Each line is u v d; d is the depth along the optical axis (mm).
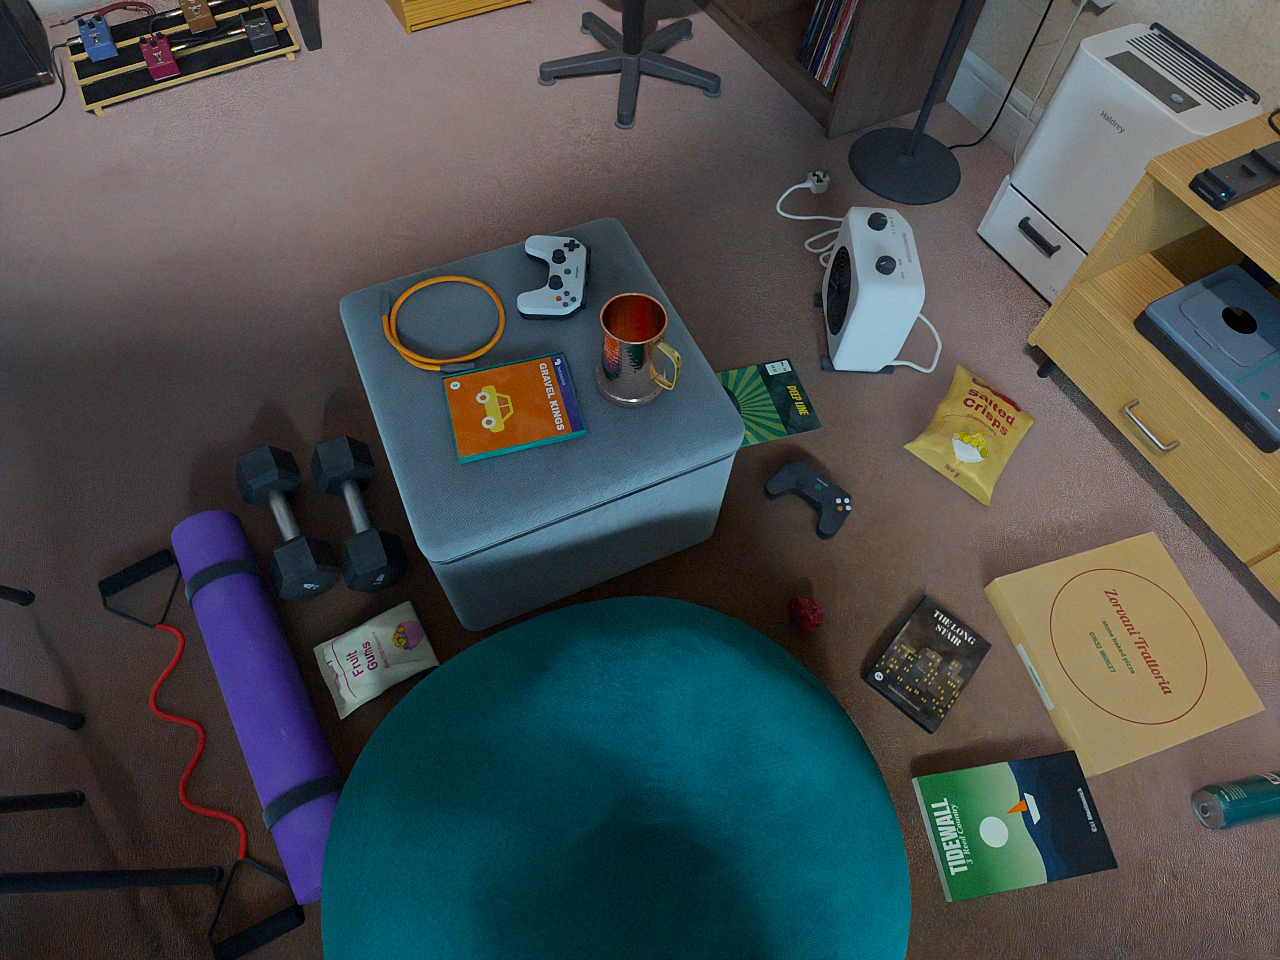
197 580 1152
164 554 1257
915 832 1107
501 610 1187
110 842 1065
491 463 981
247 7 2009
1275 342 1186
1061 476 1416
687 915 810
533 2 2152
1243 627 1277
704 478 1098
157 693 1172
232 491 1351
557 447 996
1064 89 1370
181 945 1006
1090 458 1439
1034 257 1587
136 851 1061
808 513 1363
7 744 1125
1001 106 1792
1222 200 1028
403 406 1022
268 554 1294
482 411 1005
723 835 878
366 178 1763
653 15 2132
